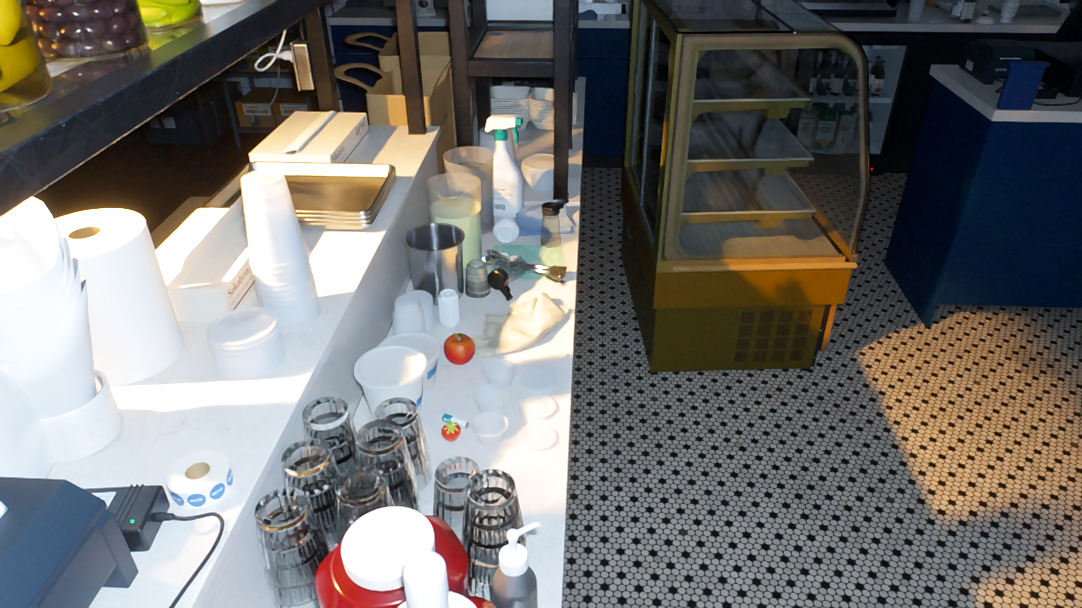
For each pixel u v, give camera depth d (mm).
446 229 1653
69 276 854
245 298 1239
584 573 2141
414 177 1685
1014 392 2818
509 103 2498
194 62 792
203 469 899
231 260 1238
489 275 1649
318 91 1860
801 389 2835
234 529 850
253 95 4918
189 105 4667
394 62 2302
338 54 4298
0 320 809
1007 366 2953
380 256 1479
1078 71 2712
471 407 1351
